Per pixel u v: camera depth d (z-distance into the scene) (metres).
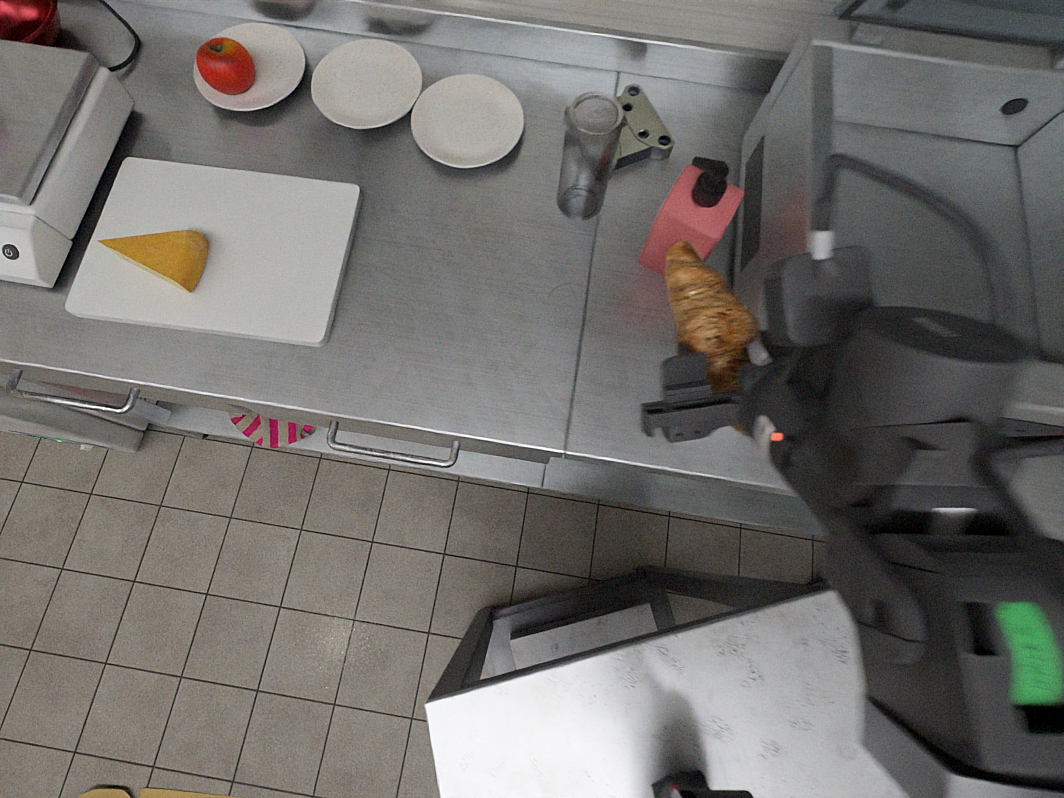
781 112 0.662
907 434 0.219
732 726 0.572
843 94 0.666
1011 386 0.208
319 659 1.424
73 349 0.713
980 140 0.698
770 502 1.361
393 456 0.783
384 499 1.544
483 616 1.257
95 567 1.480
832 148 0.569
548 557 1.506
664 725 0.571
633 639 0.630
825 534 1.341
